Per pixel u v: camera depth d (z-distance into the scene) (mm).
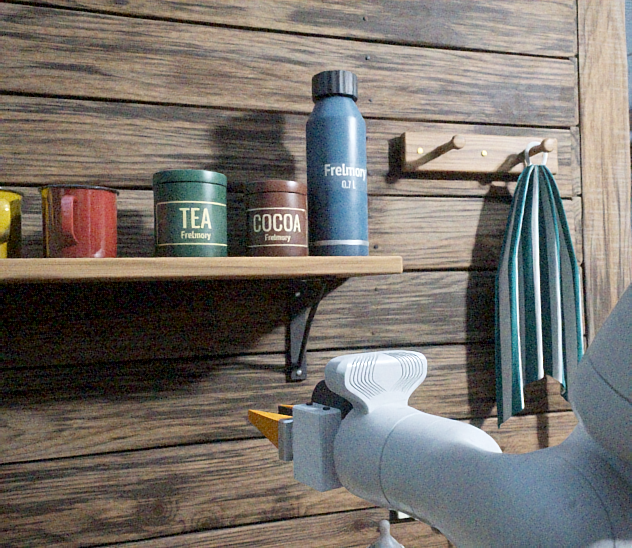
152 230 834
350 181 783
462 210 970
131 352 821
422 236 949
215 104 864
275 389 874
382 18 940
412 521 928
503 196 996
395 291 932
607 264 1042
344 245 778
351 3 927
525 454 331
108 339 813
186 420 838
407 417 430
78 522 797
